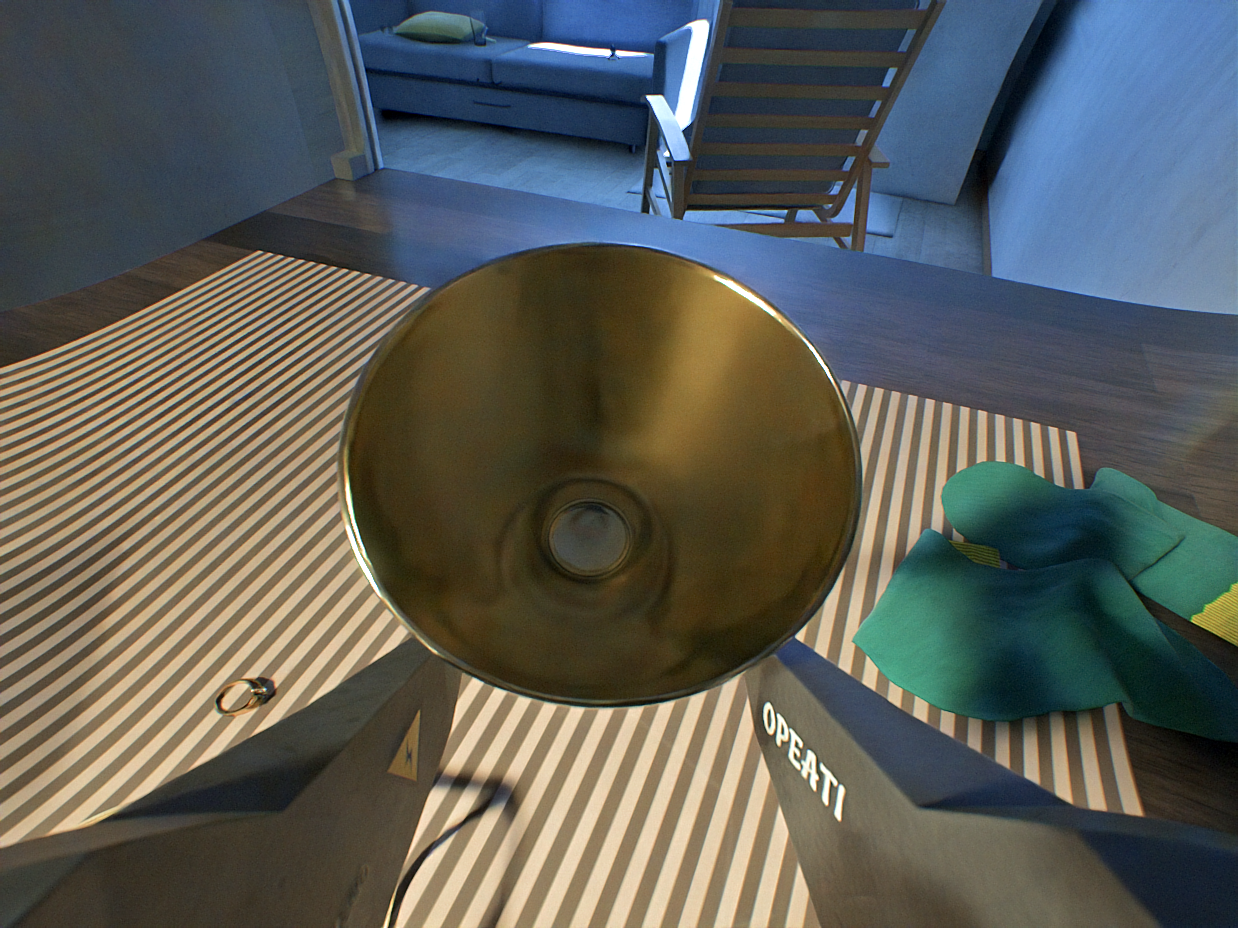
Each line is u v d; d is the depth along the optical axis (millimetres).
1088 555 391
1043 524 421
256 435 458
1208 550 414
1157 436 506
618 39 3862
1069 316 642
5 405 470
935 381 547
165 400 483
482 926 253
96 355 521
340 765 77
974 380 551
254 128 875
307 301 595
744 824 285
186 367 514
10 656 330
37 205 696
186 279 623
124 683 319
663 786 295
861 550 404
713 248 720
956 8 2906
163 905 53
